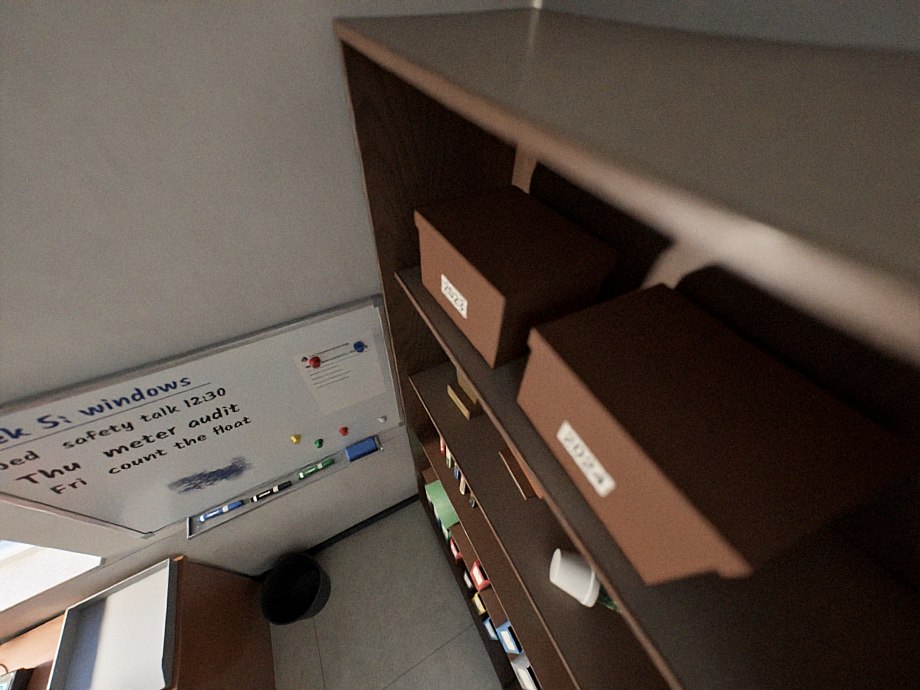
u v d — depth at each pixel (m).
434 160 0.654
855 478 0.315
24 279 0.538
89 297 0.586
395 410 1.256
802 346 0.409
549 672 0.962
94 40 0.421
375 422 1.249
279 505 1.373
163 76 0.458
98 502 0.897
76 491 0.841
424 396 1.058
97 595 1.153
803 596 0.403
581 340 0.420
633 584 0.403
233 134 0.523
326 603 1.779
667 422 0.347
